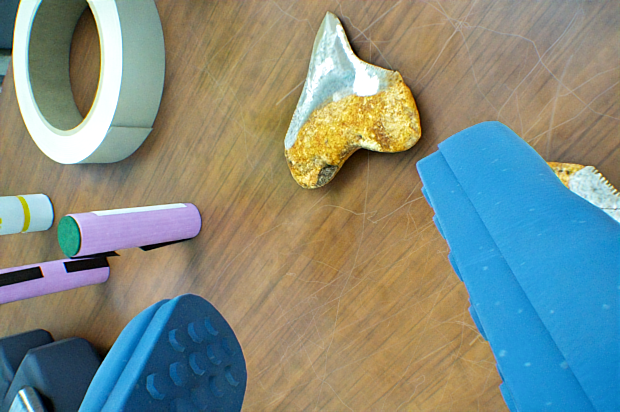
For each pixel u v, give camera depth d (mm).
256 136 243
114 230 232
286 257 239
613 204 151
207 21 255
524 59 171
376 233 210
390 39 198
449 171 56
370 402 219
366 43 204
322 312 230
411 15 192
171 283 291
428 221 196
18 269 288
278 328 246
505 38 173
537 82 169
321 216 225
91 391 61
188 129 271
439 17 186
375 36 202
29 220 349
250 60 241
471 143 57
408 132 185
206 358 72
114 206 317
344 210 218
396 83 187
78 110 330
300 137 211
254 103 242
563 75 164
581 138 163
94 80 316
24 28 311
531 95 170
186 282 283
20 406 277
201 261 274
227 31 248
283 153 234
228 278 263
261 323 253
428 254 197
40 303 385
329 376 231
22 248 393
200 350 71
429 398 203
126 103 267
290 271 239
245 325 259
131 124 278
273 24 231
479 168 51
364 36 205
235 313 263
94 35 312
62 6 306
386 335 212
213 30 253
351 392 225
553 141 168
